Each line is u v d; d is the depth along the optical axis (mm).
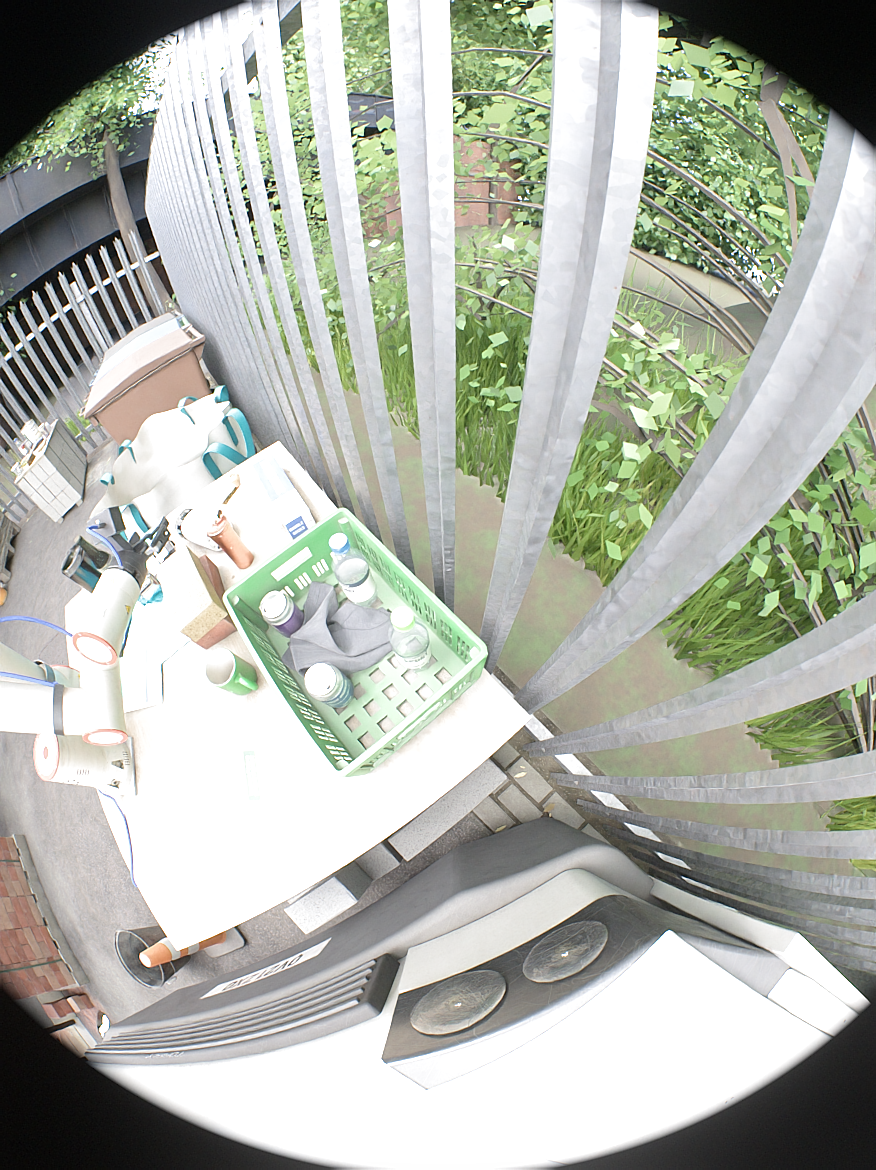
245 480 974
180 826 486
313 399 711
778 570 1471
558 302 188
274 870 464
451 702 622
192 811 508
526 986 204
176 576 650
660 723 393
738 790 304
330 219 261
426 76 73
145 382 1229
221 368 1815
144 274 1724
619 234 122
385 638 675
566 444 273
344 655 646
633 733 469
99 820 943
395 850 943
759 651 1159
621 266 140
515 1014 161
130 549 467
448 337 295
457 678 502
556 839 622
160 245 1453
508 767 1219
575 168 102
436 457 469
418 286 267
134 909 726
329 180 215
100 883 747
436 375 335
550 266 167
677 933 185
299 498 825
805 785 199
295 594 729
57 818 870
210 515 786
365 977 304
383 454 578
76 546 653
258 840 494
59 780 336
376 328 3130
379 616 713
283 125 163
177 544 859
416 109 108
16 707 221
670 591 263
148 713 610
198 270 877
